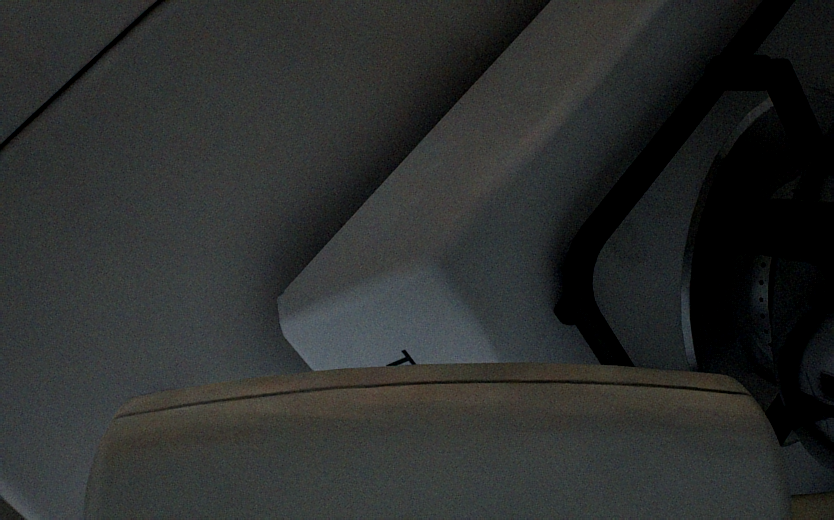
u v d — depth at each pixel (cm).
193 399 10.9
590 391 10.6
